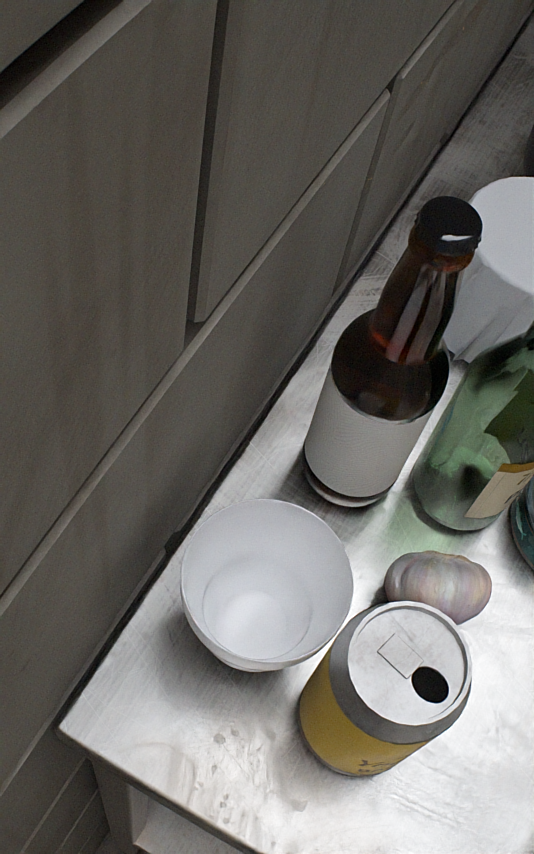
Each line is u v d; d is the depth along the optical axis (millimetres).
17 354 245
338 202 511
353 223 601
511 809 510
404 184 689
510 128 766
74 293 258
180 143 271
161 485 472
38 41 195
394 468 547
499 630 561
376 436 505
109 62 208
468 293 619
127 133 236
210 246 350
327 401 517
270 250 432
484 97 781
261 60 294
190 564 488
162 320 341
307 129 383
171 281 328
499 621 563
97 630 507
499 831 504
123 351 320
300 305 563
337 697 426
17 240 214
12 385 252
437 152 763
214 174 317
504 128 766
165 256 309
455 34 571
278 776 508
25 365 253
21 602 356
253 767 509
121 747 507
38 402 274
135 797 706
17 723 447
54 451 307
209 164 313
